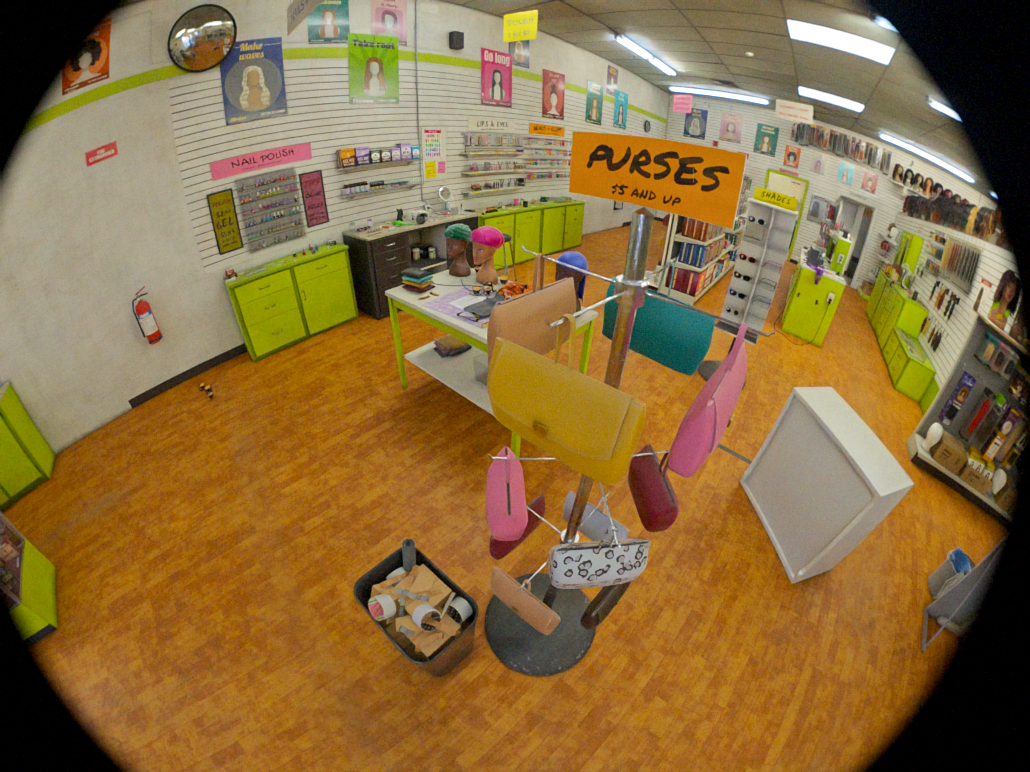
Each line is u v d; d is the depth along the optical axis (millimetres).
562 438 472
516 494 778
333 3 2137
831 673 959
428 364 2563
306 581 1530
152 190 1988
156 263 2286
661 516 742
